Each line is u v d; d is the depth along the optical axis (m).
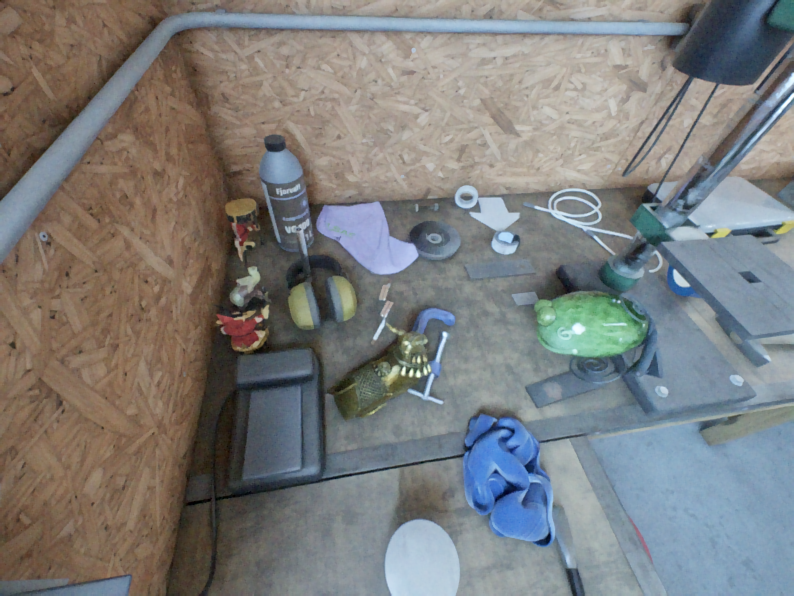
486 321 0.695
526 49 0.705
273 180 0.641
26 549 0.250
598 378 0.623
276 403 0.508
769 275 0.507
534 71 0.741
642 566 0.455
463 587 0.432
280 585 0.423
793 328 0.446
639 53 0.750
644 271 0.764
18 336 0.258
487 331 0.680
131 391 0.384
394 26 0.615
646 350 0.542
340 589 0.424
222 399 0.564
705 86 0.837
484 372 0.622
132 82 0.400
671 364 0.615
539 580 0.440
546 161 0.927
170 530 0.436
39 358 0.274
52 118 0.311
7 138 0.265
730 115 0.913
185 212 0.569
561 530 0.466
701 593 1.130
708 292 0.481
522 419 0.571
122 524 0.350
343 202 0.919
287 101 0.704
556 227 0.903
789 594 1.143
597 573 0.448
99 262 0.352
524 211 0.940
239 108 0.700
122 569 0.345
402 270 0.773
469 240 0.851
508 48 0.698
